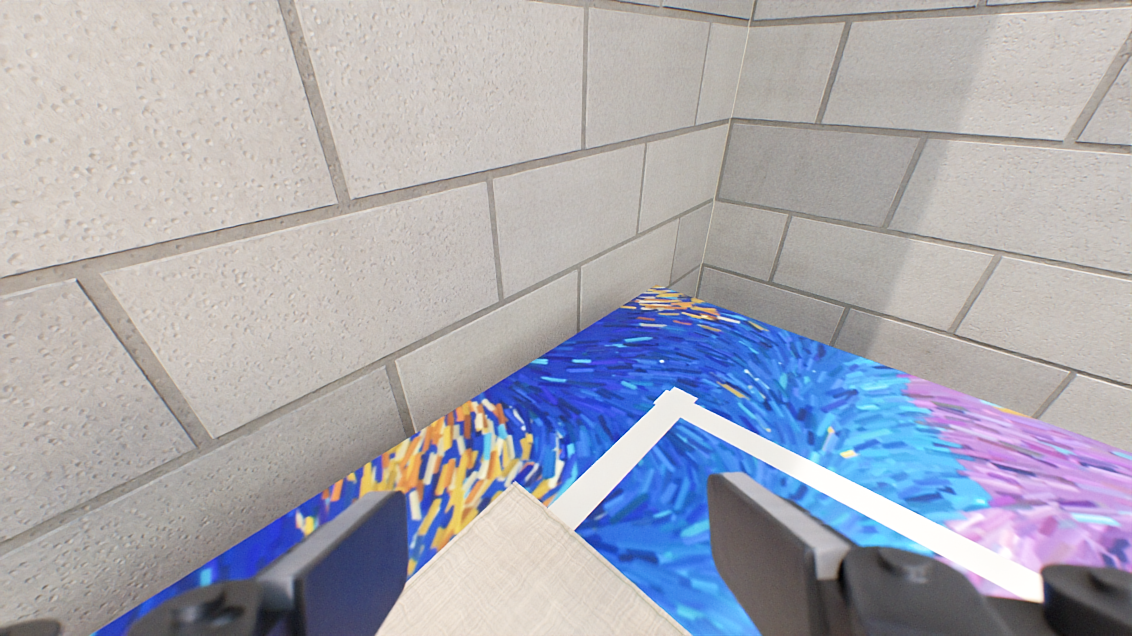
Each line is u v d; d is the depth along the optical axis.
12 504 0.328
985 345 0.903
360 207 0.448
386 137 0.439
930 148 0.832
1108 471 0.452
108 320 0.332
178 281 0.354
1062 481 0.441
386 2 0.394
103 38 0.279
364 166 0.433
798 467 0.458
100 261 0.317
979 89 0.756
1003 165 0.776
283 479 0.494
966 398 0.550
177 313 0.361
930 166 0.843
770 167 1.038
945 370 0.968
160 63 0.302
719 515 0.087
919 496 0.427
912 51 0.793
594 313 0.896
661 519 0.408
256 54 0.339
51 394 0.322
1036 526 0.399
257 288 0.400
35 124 0.271
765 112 0.996
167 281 0.348
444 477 0.451
